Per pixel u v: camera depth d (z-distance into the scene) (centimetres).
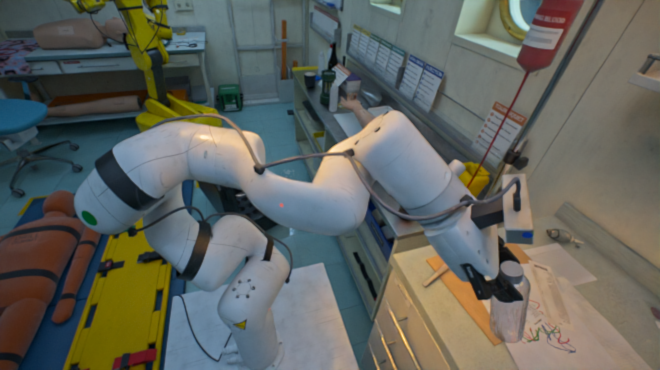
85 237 177.1
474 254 33.6
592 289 73.8
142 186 34.7
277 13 323.7
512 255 41.0
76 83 310.4
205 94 314.3
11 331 129.4
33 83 299.5
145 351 130.3
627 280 76.1
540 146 96.8
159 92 244.3
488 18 125.1
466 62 121.5
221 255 53.0
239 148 37.2
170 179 36.7
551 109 91.5
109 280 160.3
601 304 70.6
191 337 76.5
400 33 164.2
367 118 139.7
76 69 247.4
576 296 71.7
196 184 237.9
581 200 87.3
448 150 138.3
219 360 71.3
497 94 109.6
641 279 75.1
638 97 71.3
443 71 135.6
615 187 78.6
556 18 56.8
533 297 70.6
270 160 267.9
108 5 278.1
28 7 263.1
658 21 65.9
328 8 245.6
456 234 33.2
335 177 32.3
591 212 85.2
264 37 335.2
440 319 66.6
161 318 144.9
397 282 80.6
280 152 278.9
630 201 76.0
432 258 79.3
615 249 79.6
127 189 34.5
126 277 162.0
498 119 107.6
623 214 77.9
